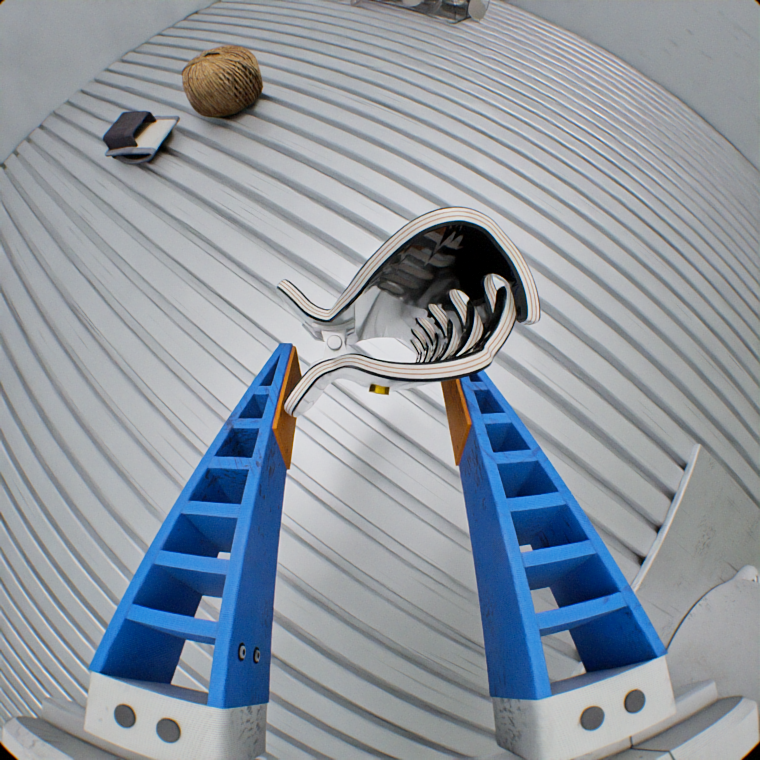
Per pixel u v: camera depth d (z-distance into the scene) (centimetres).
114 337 25.3
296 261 28.1
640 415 25.0
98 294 26.4
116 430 23.4
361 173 29.8
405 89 33.6
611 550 22.3
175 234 27.8
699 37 27.7
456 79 34.7
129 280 26.6
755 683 9.7
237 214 28.3
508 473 7.9
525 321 5.5
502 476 8.0
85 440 23.1
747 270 30.5
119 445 23.1
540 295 27.2
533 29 41.5
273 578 7.5
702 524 21.8
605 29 38.9
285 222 28.2
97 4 26.7
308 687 19.4
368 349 25.6
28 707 15.0
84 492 22.0
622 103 36.9
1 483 21.6
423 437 24.2
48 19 21.8
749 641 12.8
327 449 24.6
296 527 23.5
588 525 6.2
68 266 27.0
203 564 5.6
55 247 27.6
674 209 31.3
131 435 23.9
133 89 34.8
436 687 19.6
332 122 32.2
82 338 25.2
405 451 24.1
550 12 42.2
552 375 25.6
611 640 5.1
